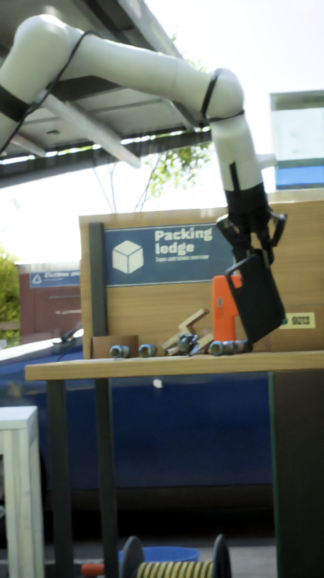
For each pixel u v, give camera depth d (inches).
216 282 97.47
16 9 288.33
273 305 90.96
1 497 233.31
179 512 270.48
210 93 82.18
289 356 88.32
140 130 461.51
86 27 312.31
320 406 120.19
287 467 120.53
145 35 302.30
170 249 109.50
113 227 110.42
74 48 82.20
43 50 79.28
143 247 109.91
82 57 82.73
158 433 225.96
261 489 224.20
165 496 227.24
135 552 129.15
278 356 88.45
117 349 103.21
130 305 109.95
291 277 107.70
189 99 82.70
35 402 229.31
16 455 77.18
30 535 76.74
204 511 270.14
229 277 88.54
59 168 459.54
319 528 119.83
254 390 223.20
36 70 79.71
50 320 511.80
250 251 89.78
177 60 82.64
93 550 225.17
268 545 221.31
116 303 110.17
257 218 87.82
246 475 224.21
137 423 226.45
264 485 223.89
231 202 86.91
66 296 509.14
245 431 223.50
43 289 512.86
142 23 297.81
